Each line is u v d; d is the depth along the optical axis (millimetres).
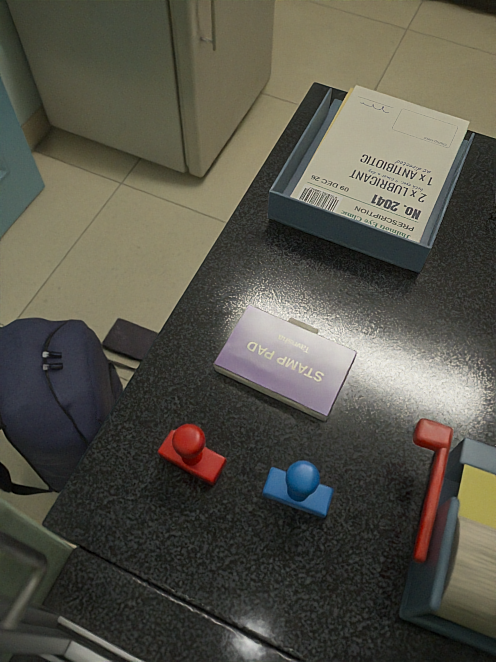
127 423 504
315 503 459
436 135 661
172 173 1924
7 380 1092
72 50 1645
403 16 2368
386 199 613
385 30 2321
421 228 595
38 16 1596
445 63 2228
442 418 512
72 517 465
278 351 525
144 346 1586
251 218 619
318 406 500
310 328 539
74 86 1763
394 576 448
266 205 628
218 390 521
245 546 457
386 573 449
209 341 545
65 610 432
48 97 1857
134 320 1648
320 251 599
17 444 1113
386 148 650
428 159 643
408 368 536
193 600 438
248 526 464
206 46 1527
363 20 2350
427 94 2139
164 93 1627
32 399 1086
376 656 422
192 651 421
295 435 502
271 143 2001
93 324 1639
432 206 610
